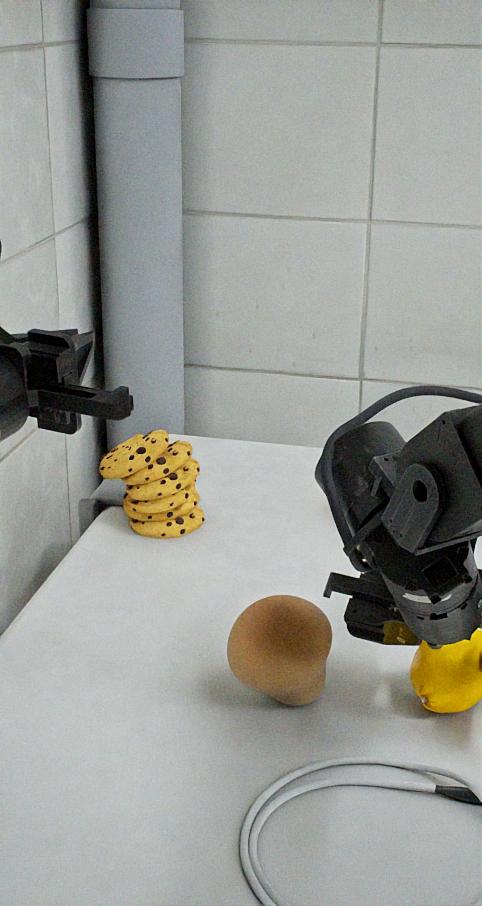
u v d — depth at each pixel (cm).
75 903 65.3
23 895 65.9
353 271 136.9
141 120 124.7
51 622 94.3
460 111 127.1
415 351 139.0
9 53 108.9
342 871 68.0
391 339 139.1
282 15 127.4
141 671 87.7
